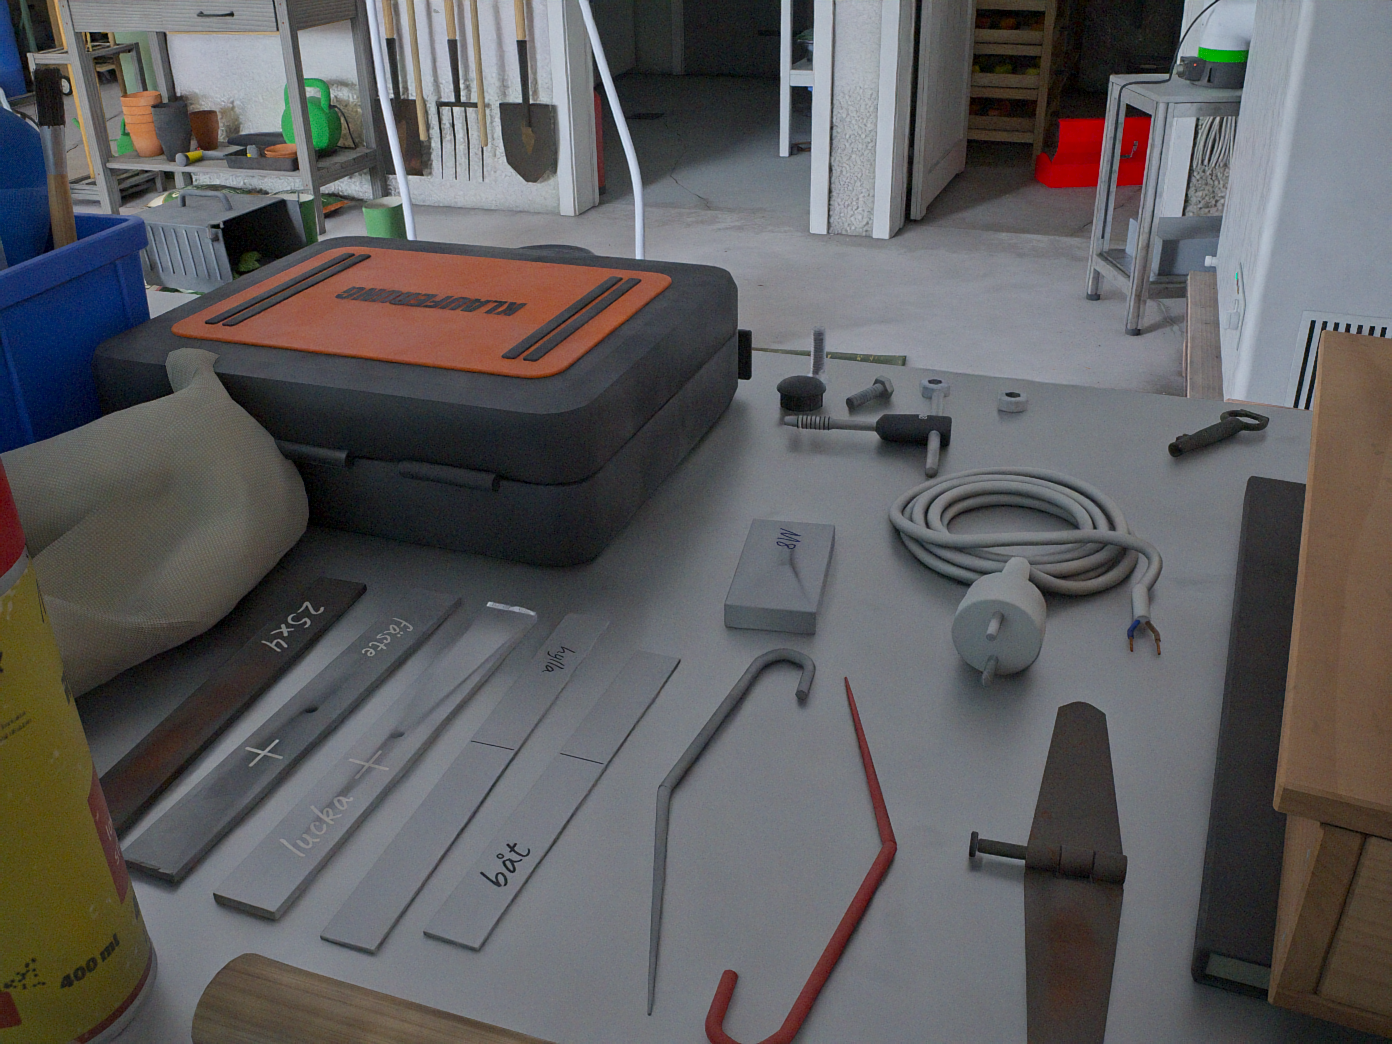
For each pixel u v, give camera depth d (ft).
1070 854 1.353
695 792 1.505
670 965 1.271
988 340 11.282
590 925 1.321
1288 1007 1.131
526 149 15.053
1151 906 1.322
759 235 14.438
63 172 2.261
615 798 1.498
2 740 1.024
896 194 14.137
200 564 1.788
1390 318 6.794
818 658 1.746
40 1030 1.138
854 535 2.051
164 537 1.894
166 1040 1.195
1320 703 1.132
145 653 1.690
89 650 1.624
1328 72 6.365
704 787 1.512
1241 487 2.171
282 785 1.529
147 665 1.763
